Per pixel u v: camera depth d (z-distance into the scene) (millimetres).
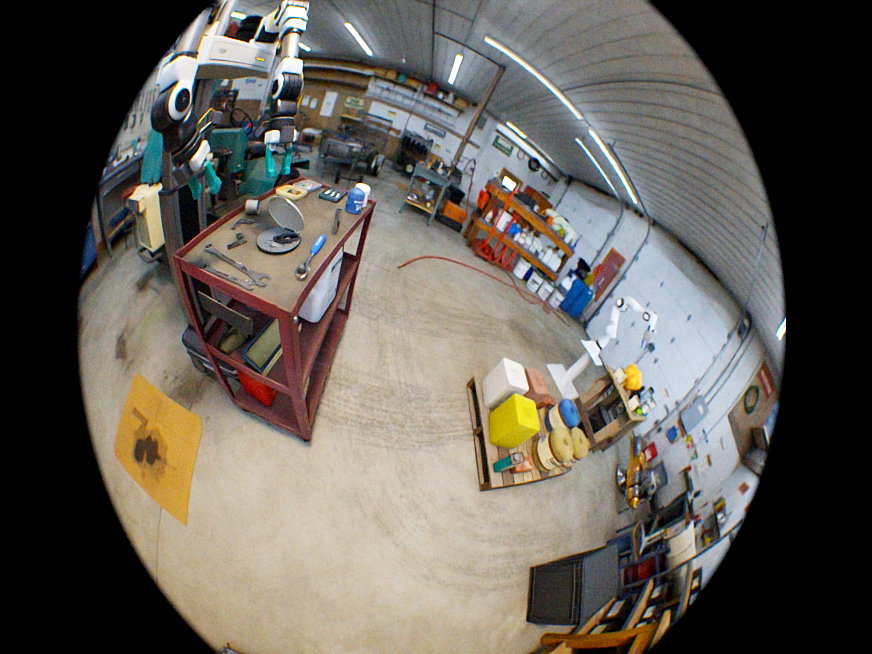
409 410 1250
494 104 4669
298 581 379
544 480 1278
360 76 4525
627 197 3413
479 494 1050
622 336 3602
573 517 1095
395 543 707
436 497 952
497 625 444
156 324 491
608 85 1021
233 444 600
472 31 1600
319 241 503
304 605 304
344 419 1023
